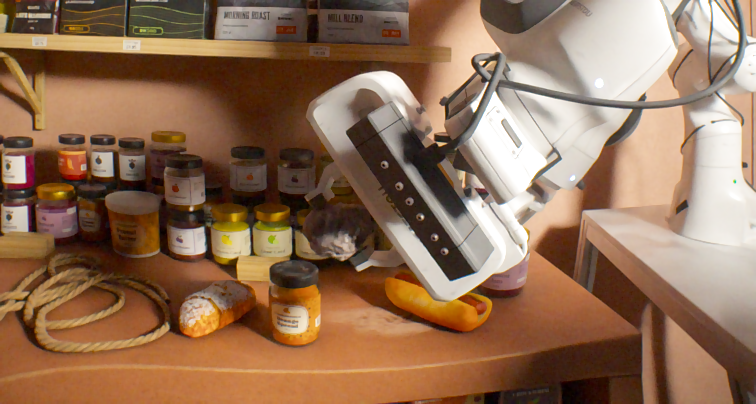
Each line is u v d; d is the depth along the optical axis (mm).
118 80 994
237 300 532
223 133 1017
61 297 510
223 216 710
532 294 612
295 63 1043
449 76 1080
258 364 438
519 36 352
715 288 568
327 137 379
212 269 689
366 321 555
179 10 828
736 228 708
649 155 1137
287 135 1033
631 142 1131
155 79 1005
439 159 288
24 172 690
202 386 418
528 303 584
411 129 315
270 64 1036
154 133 839
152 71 1005
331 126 378
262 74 1033
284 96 1036
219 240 707
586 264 944
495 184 272
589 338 477
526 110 308
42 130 963
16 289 521
